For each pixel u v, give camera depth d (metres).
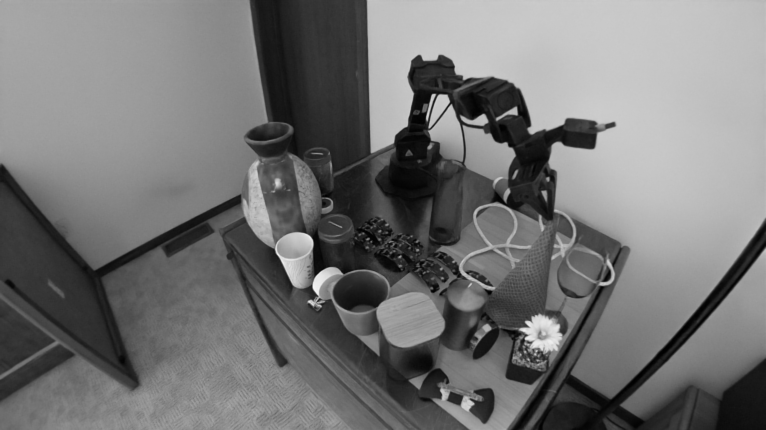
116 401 1.190
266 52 1.839
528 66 0.890
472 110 0.532
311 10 1.573
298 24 1.694
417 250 0.851
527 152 0.491
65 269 1.335
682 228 0.766
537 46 0.843
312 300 0.743
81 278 1.477
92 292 1.515
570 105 0.858
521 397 0.565
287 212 0.719
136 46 1.407
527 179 0.463
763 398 0.557
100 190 1.569
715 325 0.778
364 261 0.836
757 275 0.650
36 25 1.033
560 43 0.796
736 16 0.488
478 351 0.609
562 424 1.152
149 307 1.597
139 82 1.500
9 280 0.774
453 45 1.023
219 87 1.844
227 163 2.111
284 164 0.737
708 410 0.737
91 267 1.675
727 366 0.782
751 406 0.585
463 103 0.506
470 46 0.984
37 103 1.172
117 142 1.544
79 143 1.395
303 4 1.591
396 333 0.536
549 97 0.891
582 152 0.894
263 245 0.876
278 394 1.297
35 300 0.909
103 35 1.269
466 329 0.599
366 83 1.359
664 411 0.882
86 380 1.241
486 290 0.748
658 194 0.782
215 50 1.721
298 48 1.791
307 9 1.589
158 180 1.809
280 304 0.837
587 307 0.718
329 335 0.675
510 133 0.484
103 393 1.208
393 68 1.240
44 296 0.989
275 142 0.679
